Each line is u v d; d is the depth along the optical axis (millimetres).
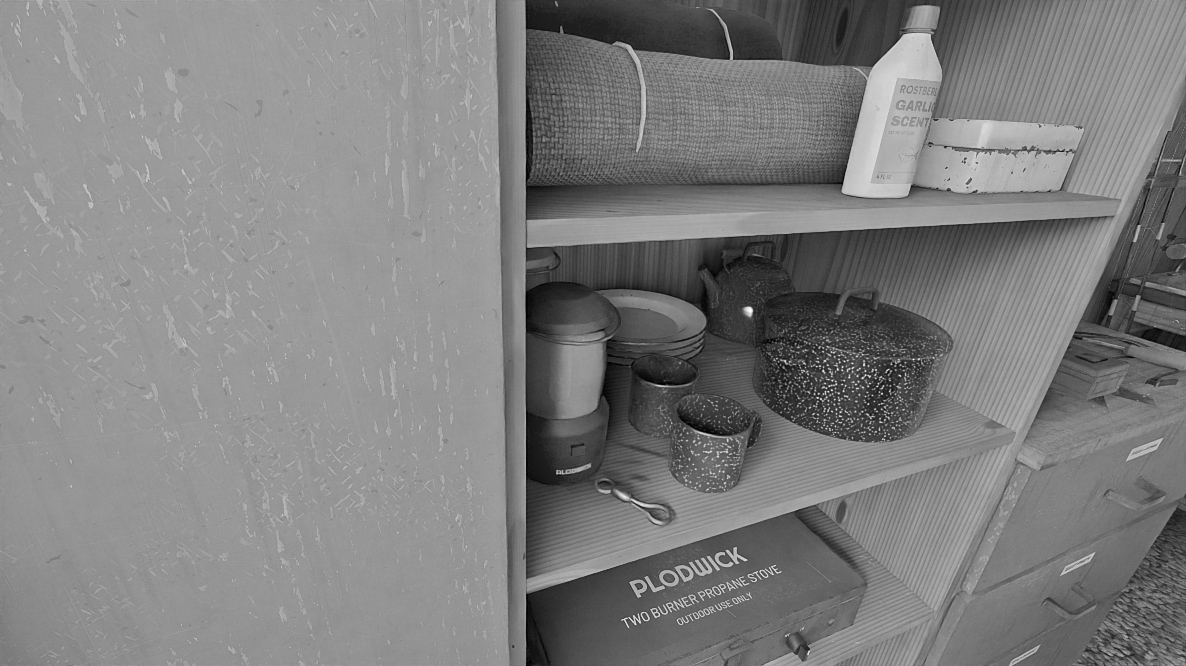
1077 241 638
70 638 299
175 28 216
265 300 269
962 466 800
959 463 804
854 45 888
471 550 390
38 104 209
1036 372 695
